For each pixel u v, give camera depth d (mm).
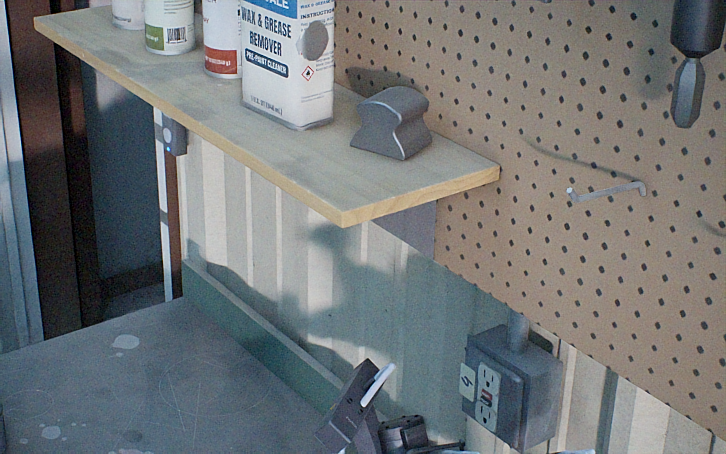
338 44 1437
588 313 1196
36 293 3189
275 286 1860
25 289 3164
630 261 1130
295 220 1767
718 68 991
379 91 1392
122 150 3616
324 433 1139
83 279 3456
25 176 3075
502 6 1185
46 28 1636
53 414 1706
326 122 1335
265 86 1334
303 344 1794
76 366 1817
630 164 1099
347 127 1329
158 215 3790
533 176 1211
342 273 1696
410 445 1185
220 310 1907
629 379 1172
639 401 1237
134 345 1873
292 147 1274
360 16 1385
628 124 1088
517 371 1297
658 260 1101
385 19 1348
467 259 1336
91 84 3469
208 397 1752
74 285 3290
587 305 1195
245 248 1911
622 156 1104
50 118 3057
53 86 3028
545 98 1168
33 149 3060
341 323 1734
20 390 1757
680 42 926
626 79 1076
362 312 1674
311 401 1733
